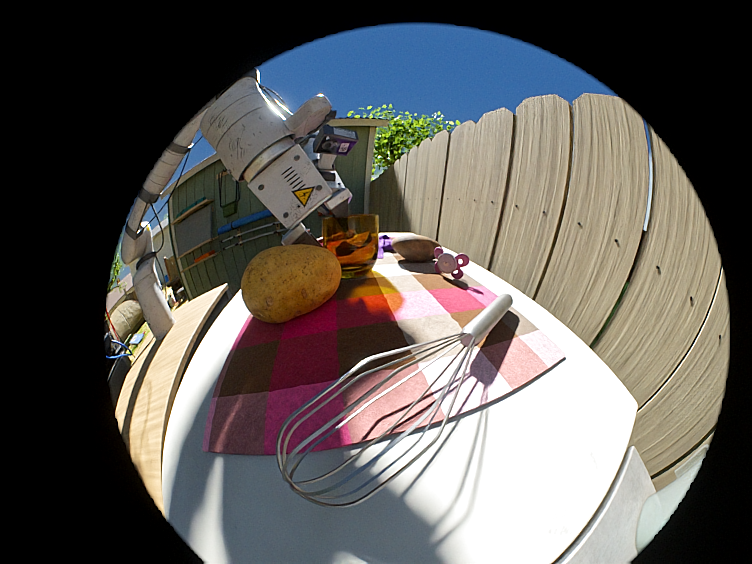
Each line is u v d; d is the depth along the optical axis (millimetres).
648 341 102
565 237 205
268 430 69
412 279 240
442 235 567
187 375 70
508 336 159
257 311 108
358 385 105
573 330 233
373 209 1599
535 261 281
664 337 74
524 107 106
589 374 127
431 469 72
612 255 137
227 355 103
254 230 1378
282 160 79
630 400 94
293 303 123
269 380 95
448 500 59
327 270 140
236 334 125
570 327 238
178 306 1329
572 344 165
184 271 936
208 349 101
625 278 126
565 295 238
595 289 181
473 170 335
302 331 138
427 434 88
